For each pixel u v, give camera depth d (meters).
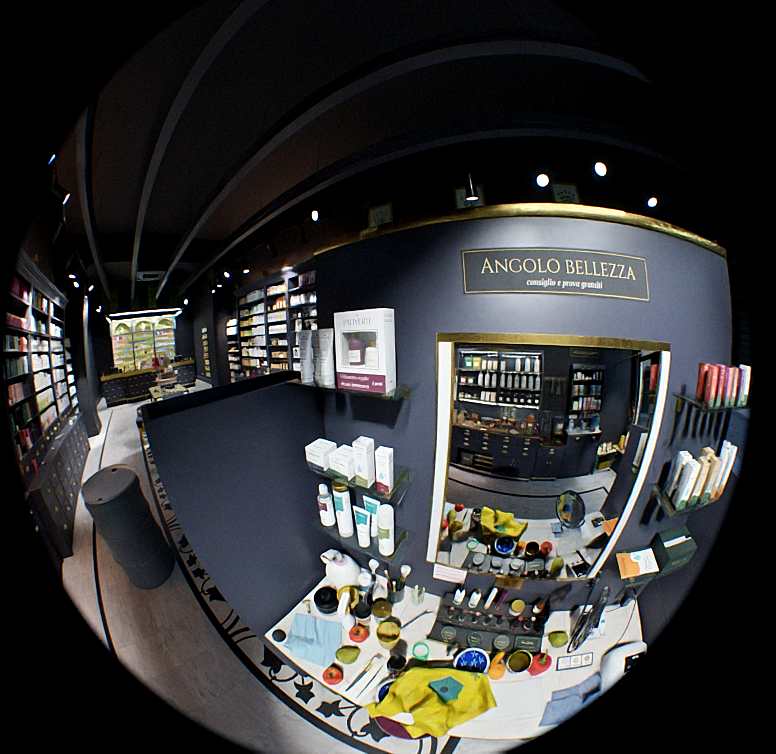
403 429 0.622
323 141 2.750
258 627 0.426
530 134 1.373
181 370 7.237
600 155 1.483
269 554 0.548
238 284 6.115
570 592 0.364
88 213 0.861
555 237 0.366
